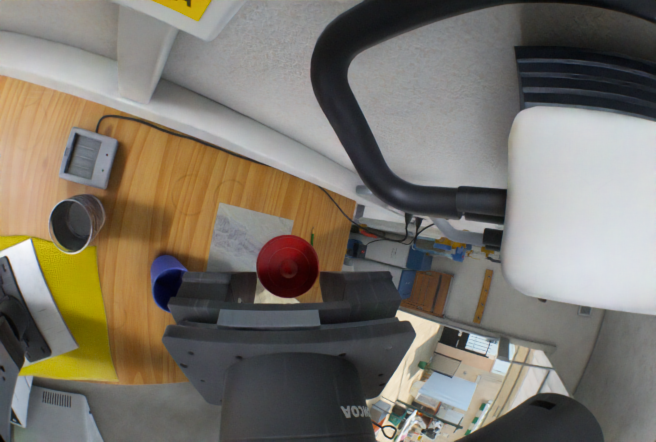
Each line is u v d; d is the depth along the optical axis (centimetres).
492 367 474.9
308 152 38.7
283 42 14.7
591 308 104.2
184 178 37.2
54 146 18.3
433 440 509.2
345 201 70.6
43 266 17.6
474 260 194.1
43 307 16.3
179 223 37.3
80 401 48.4
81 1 5.6
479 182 34.2
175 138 34.8
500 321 163.6
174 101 22.2
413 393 490.5
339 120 12.8
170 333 6.7
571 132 5.6
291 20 12.3
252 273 17.0
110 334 26.9
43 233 18.0
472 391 431.2
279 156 34.7
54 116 17.1
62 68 10.4
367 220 88.8
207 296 9.2
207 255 41.9
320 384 6.7
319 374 7.1
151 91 17.1
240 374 7.0
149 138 31.3
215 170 41.4
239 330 7.6
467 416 476.8
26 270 14.3
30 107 12.5
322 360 7.7
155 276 27.5
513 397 147.5
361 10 7.6
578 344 104.1
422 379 584.1
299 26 12.8
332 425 5.4
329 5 10.6
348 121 12.8
